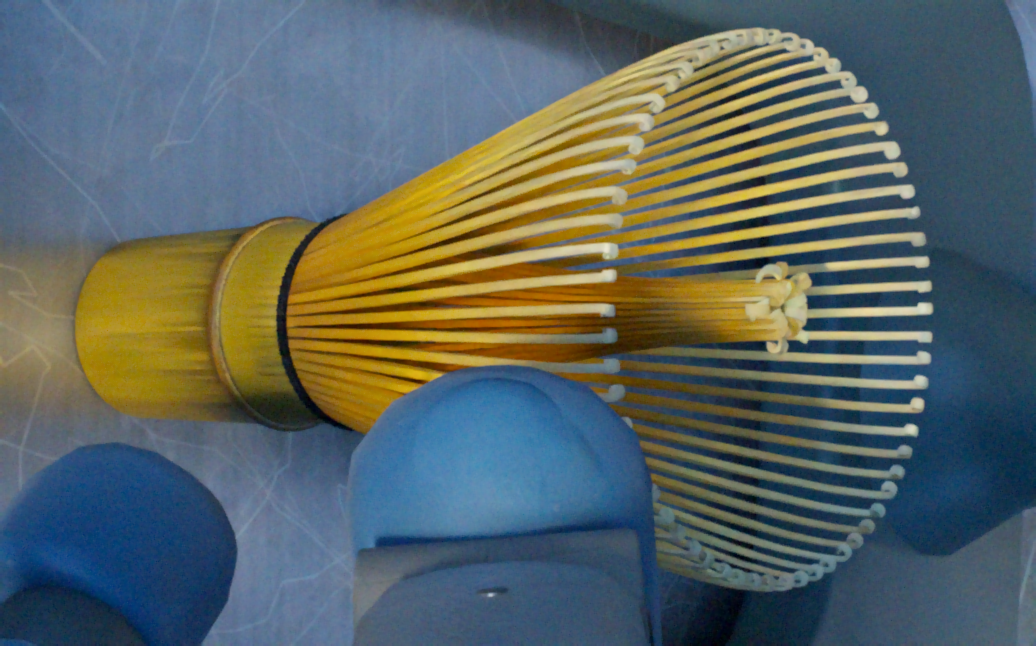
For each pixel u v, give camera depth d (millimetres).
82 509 224
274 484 342
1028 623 510
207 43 334
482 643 138
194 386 301
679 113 274
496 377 182
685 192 284
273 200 343
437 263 279
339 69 354
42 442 311
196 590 227
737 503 274
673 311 257
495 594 151
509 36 383
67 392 314
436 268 254
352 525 182
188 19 332
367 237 273
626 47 406
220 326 293
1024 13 514
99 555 219
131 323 306
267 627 341
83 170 317
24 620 212
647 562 182
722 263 426
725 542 267
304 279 282
